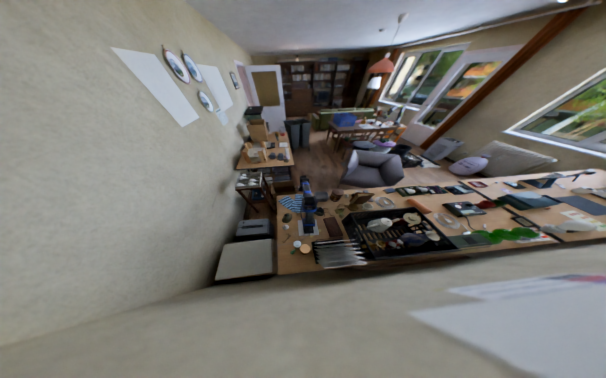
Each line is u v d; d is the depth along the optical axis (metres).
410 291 0.359
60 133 0.411
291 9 1.373
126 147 0.578
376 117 4.198
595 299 0.213
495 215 1.019
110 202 0.502
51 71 0.411
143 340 0.250
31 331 0.327
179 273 0.740
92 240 0.444
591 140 1.515
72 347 0.253
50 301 0.356
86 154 0.459
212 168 1.213
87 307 0.415
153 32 0.797
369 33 2.336
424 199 1.164
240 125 2.221
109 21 0.582
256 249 1.052
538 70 1.727
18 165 0.340
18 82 0.356
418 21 1.839
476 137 2.368
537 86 1.749
